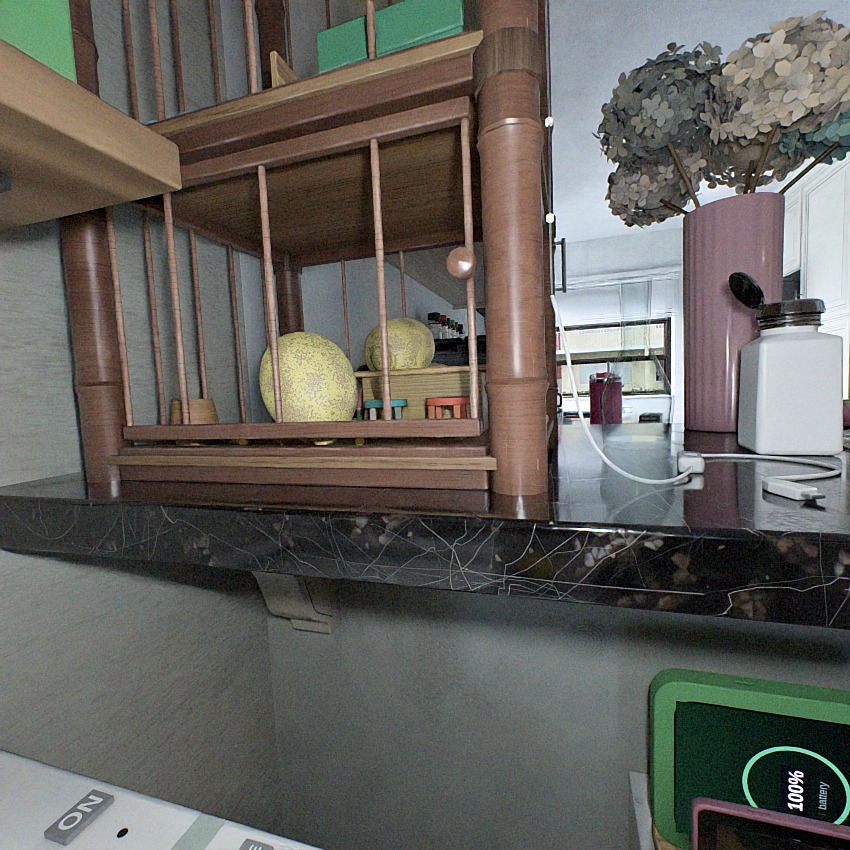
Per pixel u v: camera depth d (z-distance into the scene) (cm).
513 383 26.5
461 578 23.4
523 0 25.0
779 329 36.4
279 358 34.3
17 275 40.2
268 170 39.5
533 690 59.9
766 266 49.6
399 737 66.8
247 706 67.5
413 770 66.6
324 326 90.8
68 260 36.6
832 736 38.7
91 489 35.2
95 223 37.0
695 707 41.9
